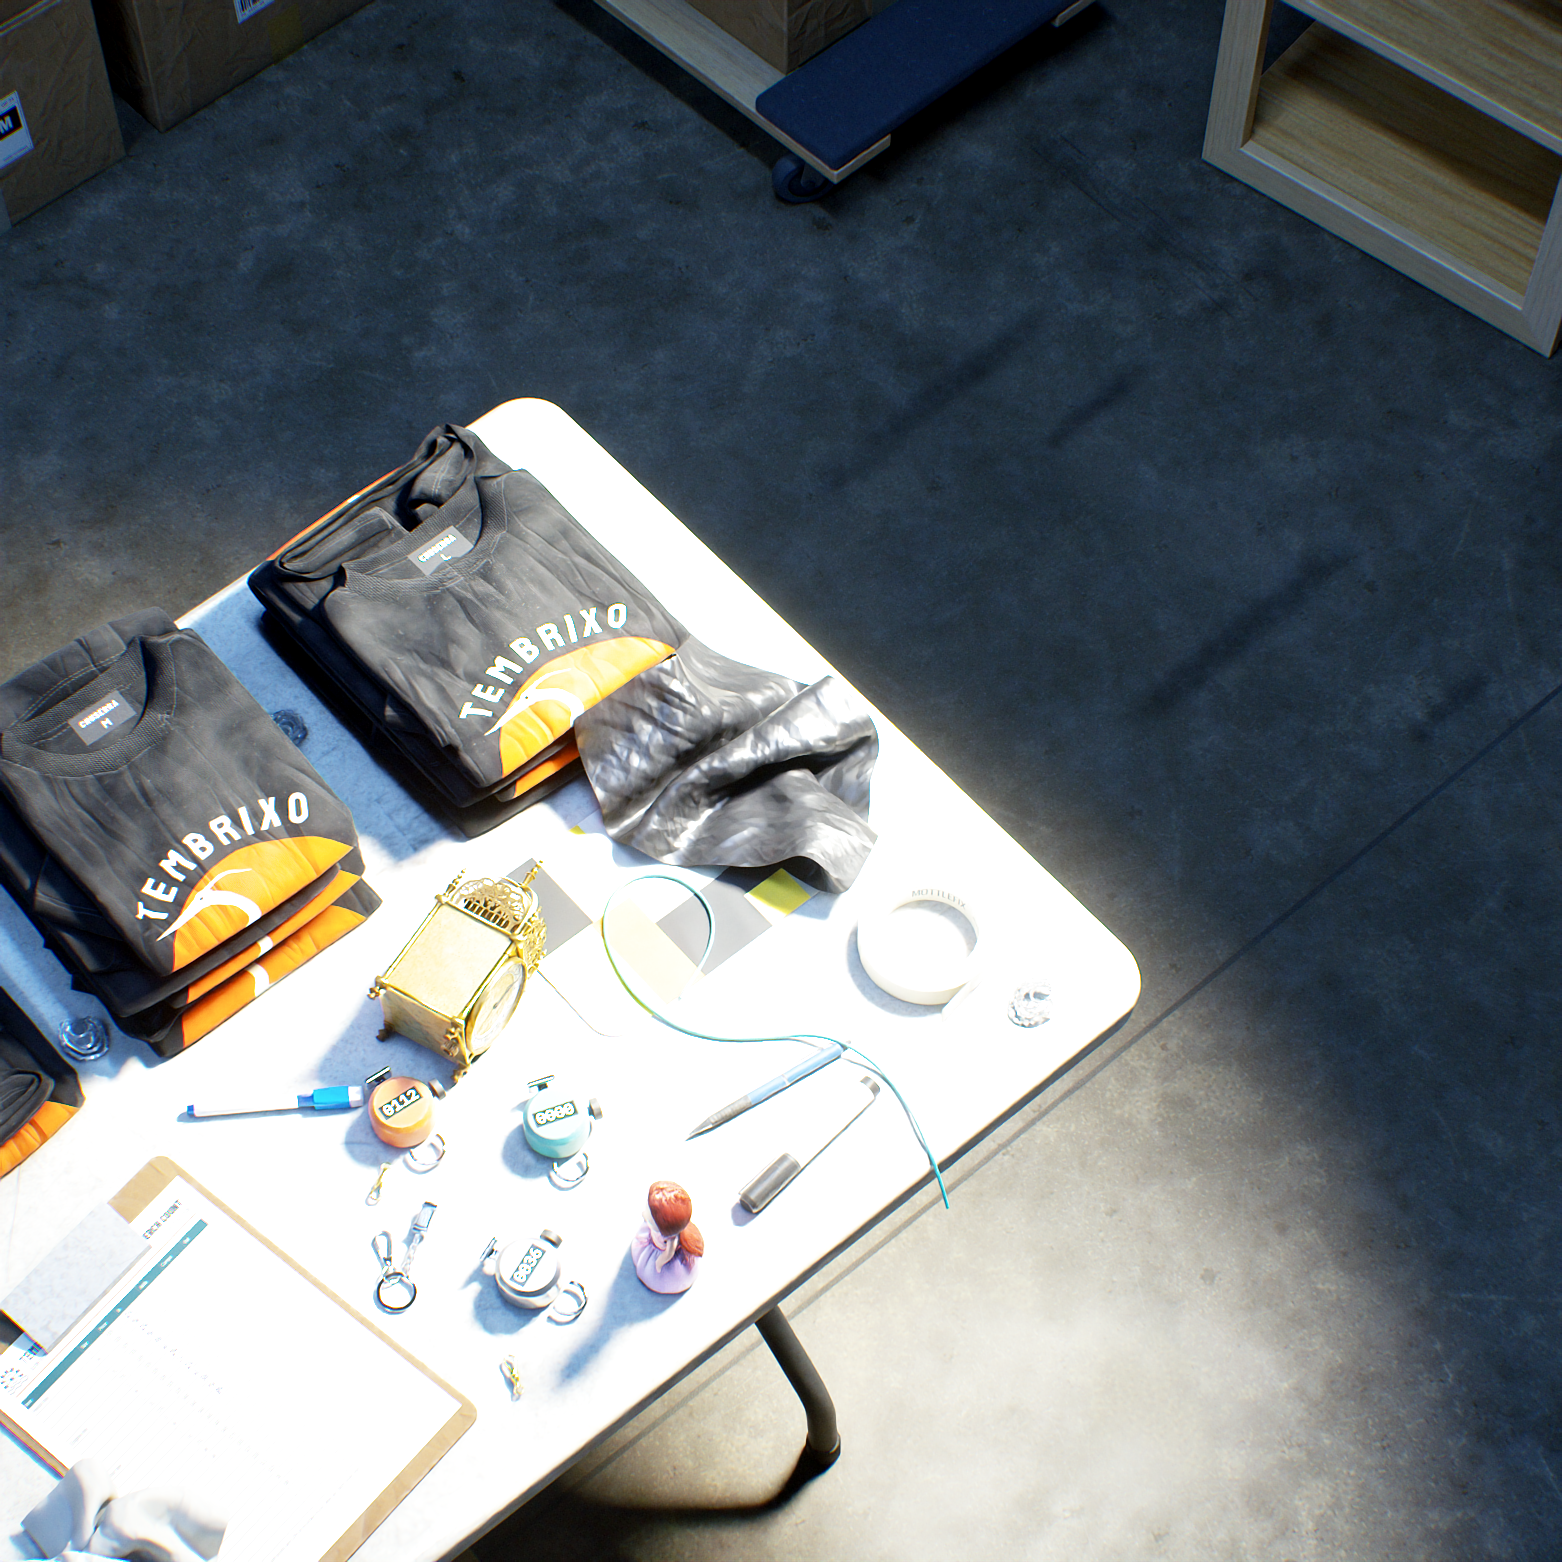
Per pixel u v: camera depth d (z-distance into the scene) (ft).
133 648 7.996
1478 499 11.700
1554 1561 9.646
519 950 7.767
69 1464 7.271
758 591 11.468
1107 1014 7.906
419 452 8.437
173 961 7.547
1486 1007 10.631
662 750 8.089
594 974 7.946
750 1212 7.616
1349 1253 10.178
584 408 11.884
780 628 8.477
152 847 7.704
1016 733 11.170
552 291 12.171
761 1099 7.761
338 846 7.716
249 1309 7.475
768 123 12.066
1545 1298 10.096
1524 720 11.209
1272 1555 9.664
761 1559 9.657
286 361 11.997
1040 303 12.153
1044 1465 9.815
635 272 12.220
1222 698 11.249
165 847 7.702
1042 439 11.822
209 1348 7.424
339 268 12.230
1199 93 12.723
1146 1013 10.617
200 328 12.079
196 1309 7.474
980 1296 10.103
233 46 12.531
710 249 12.280
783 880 8.084
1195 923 10.790
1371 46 11.532
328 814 7.742
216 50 12.474
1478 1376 9.961
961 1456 9.830
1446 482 11.738
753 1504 9.747
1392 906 10.826
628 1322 7.483
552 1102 7.665
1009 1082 7.806
